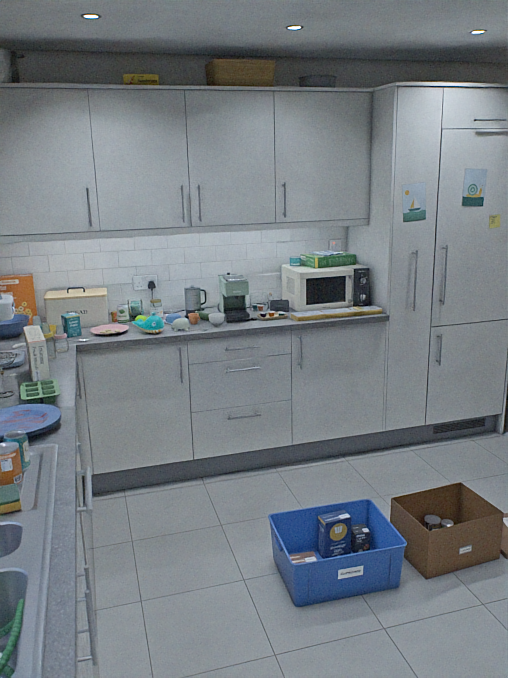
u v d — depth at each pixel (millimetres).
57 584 1276
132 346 3205
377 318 3527
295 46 3315
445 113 3370
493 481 3449
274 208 3501
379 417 3749
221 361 3367
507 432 4077
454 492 2978
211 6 2474
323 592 2497
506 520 3019
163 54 3430
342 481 3489
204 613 2471
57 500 1606
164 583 2658
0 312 2645
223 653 2264
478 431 4068
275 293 3966
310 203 3554
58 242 3515
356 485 3441
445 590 2572
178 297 3793
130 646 2308
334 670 2175
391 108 3304
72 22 2679
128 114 3159
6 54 3000
